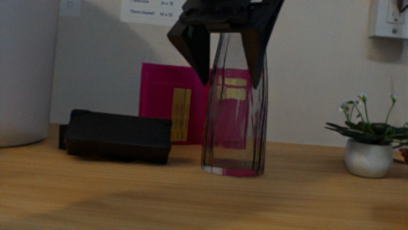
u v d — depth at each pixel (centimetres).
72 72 87.5
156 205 37.2
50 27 61.6
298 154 70.9
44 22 59.6
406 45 84.3
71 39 86.8
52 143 62.9
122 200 37.9
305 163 63.1
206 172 52.0
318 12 84.4
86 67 87.3
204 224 33.4
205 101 71.9
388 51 84.6
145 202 37.9
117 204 36.6
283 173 54.8
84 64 87.2
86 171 47.5
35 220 31.0
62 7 86.2
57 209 33.9
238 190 44.6
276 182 49.5
